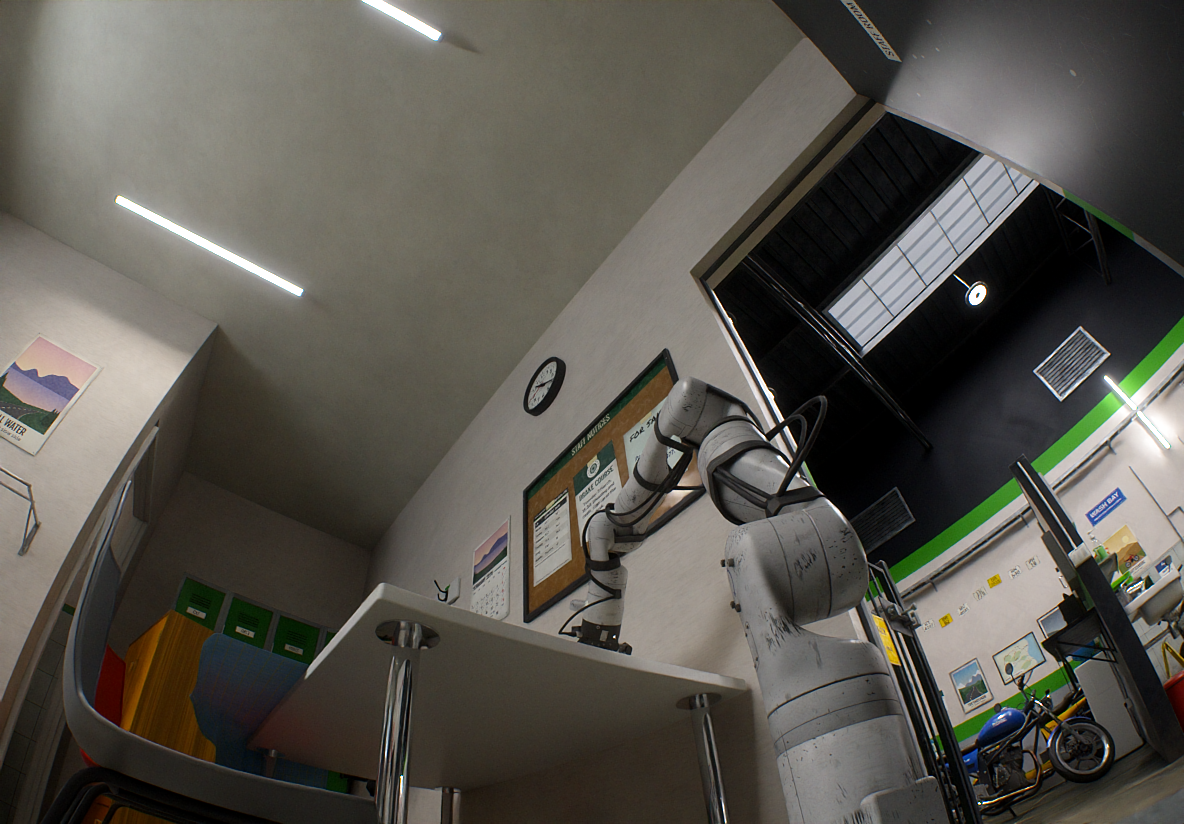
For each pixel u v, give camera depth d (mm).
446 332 2716
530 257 2461
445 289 2550
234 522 3359
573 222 2350
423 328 2691
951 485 6224
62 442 1615
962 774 1068
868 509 7258
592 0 1686
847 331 6557
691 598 1164
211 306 2490
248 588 3134
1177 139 307
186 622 1699
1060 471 4858
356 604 3596
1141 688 1383
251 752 1236
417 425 3132
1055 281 5566
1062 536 2100
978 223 5405
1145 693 1353
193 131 1866
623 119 2032
